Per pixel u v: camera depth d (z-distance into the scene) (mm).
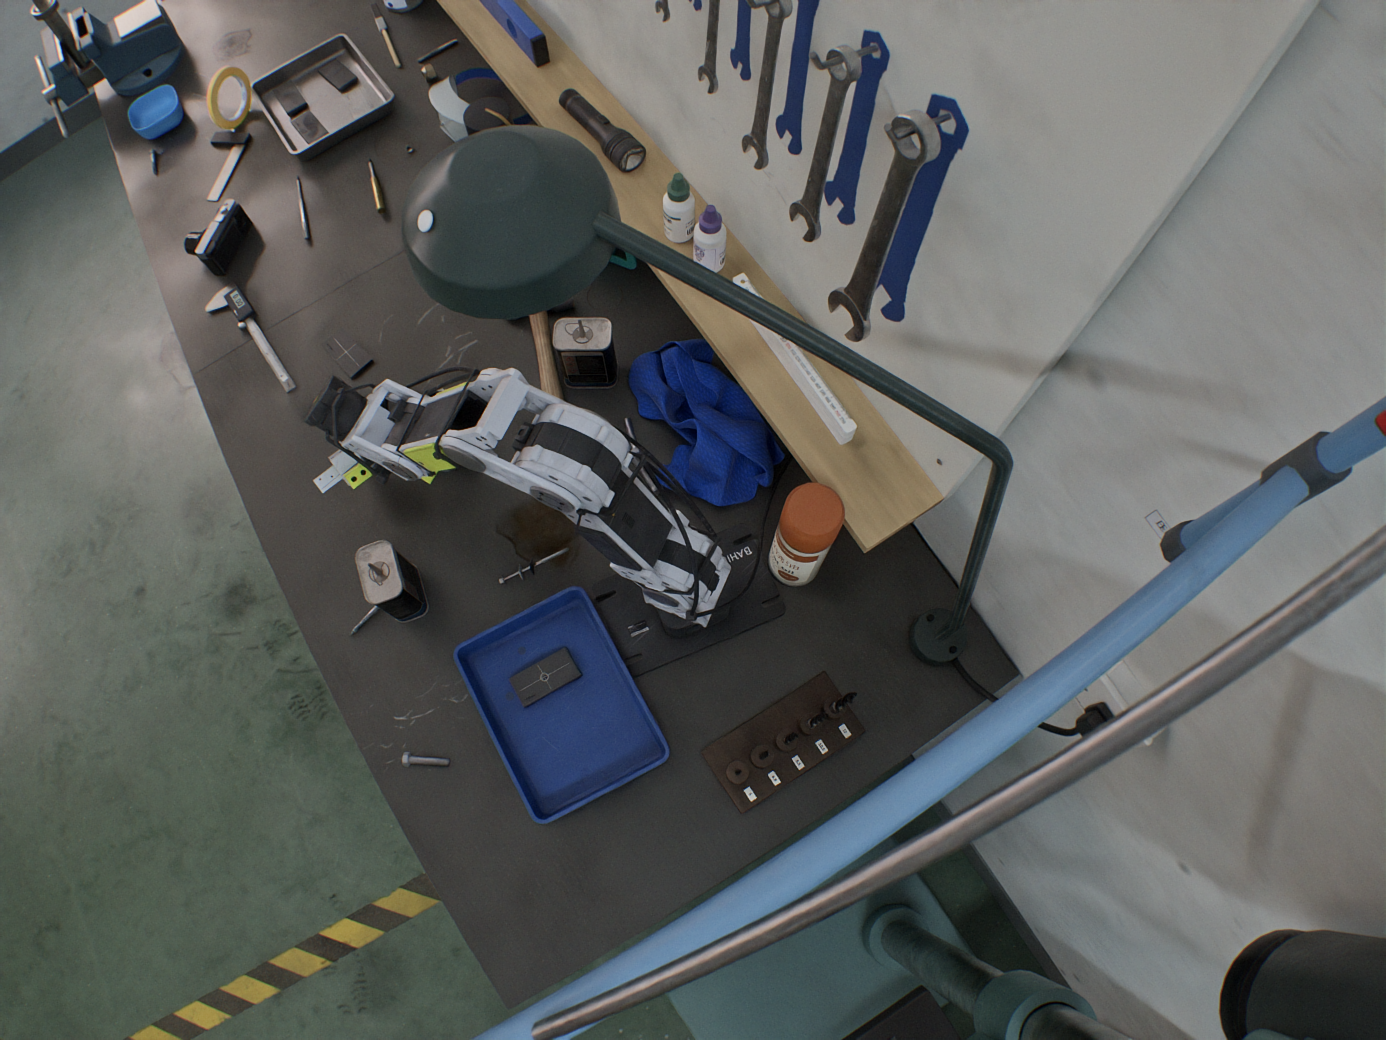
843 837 354
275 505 1107
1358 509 445
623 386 1157
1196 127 393
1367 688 500
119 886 1713
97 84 1399
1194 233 458
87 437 2082
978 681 1026
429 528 1095
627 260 1177
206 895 1714
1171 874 915
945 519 1002
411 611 1027
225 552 1974
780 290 1012
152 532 1993
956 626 942
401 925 1704
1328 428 439
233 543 1982
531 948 930
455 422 851
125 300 2223
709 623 1029
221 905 1707
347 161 1299
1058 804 1138
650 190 1063
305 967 1667
